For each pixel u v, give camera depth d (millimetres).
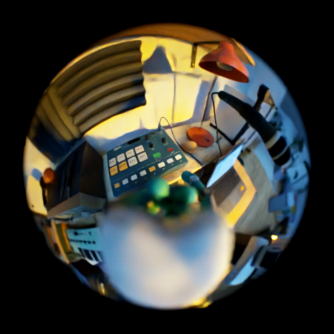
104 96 158
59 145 135
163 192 69
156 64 134
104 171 275
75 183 121
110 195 236
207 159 309
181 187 82
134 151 267
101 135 289
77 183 122
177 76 204
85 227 247
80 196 110
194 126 404
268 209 786
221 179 407
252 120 74
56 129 86
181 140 349
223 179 406
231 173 424
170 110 365
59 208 74
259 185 1107
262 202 913
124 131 348
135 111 291
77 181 124
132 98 224
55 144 110
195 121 512
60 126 94
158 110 338
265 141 65
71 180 120
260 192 1029
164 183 72
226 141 368
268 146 61
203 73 197
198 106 398
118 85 142
